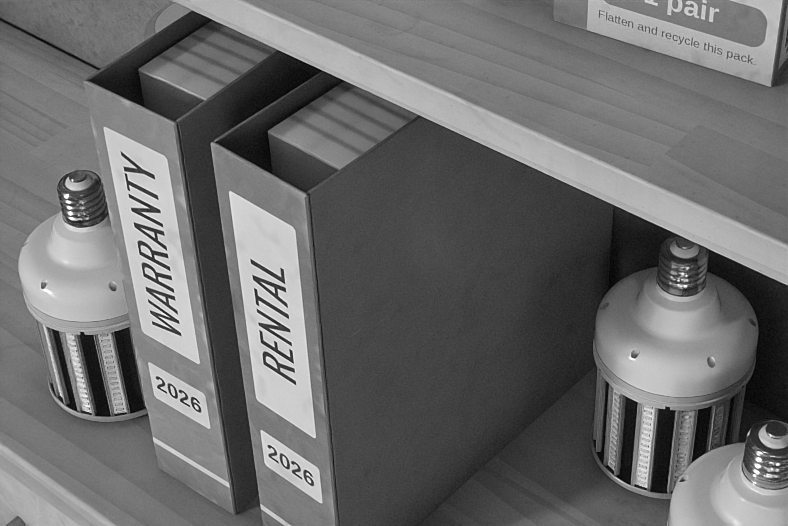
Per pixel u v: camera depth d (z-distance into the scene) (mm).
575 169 760
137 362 1099
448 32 832
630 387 1001
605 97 785
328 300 863
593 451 1082
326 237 837
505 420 1084
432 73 805
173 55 923
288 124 869
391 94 821
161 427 1061
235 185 849
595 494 1067
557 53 815
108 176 929
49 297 1055
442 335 971
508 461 1092
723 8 775
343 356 898
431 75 804
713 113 772
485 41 825
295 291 863
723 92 785
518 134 774
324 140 857
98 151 921
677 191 729
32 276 1062
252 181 835
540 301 1049
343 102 882
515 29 832
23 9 1499
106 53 1445
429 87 799
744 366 996
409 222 890
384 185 856
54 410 1142
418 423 995
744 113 771
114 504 1075
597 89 790
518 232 988
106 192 940
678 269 972
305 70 933
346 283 869
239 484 1053
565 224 1029
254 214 851
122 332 1104
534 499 1066
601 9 816
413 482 1023
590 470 1083
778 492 869
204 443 1035
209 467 1049
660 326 992
